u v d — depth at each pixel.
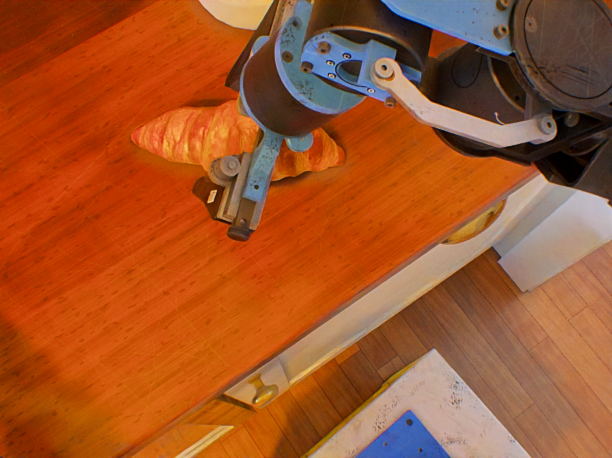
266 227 0.482
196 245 0.478
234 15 0.507
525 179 0.501
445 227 0.484
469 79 0.310
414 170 0.497
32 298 0.465
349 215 0.485
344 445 0.851
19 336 0.457
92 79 0.519
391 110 0.512
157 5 0.540
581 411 1.322
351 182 0.493
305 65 0.288
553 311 1.383
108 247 0.477
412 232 0.482
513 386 1.336
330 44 0.272
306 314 0.463
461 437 0.855
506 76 0.297
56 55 0.525
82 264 0.473
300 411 1.318
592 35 0.290
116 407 0.443
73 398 0.444
